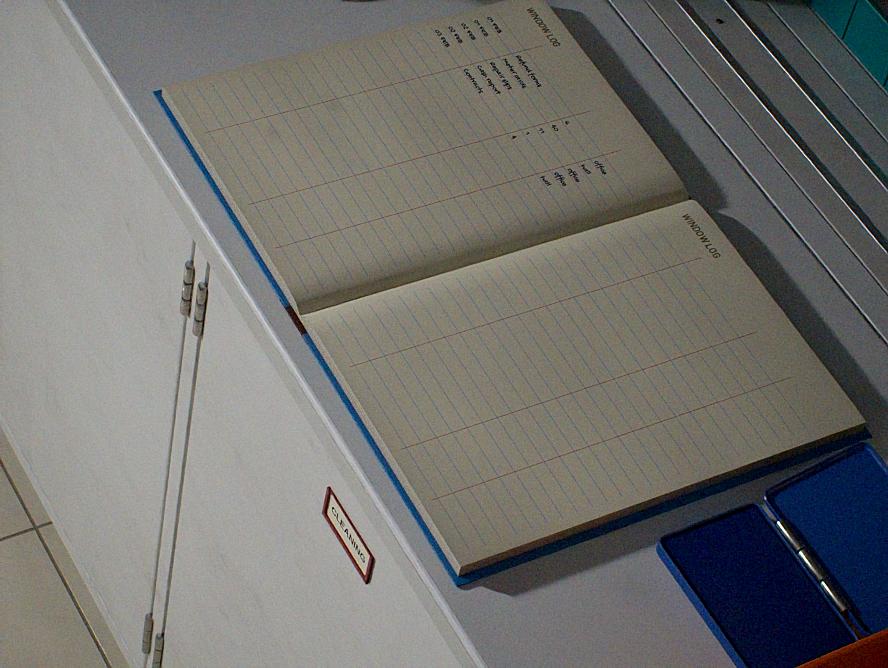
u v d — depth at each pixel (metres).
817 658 1.324
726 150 1.665
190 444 1.725
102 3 1.663
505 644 1.371
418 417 1.453
